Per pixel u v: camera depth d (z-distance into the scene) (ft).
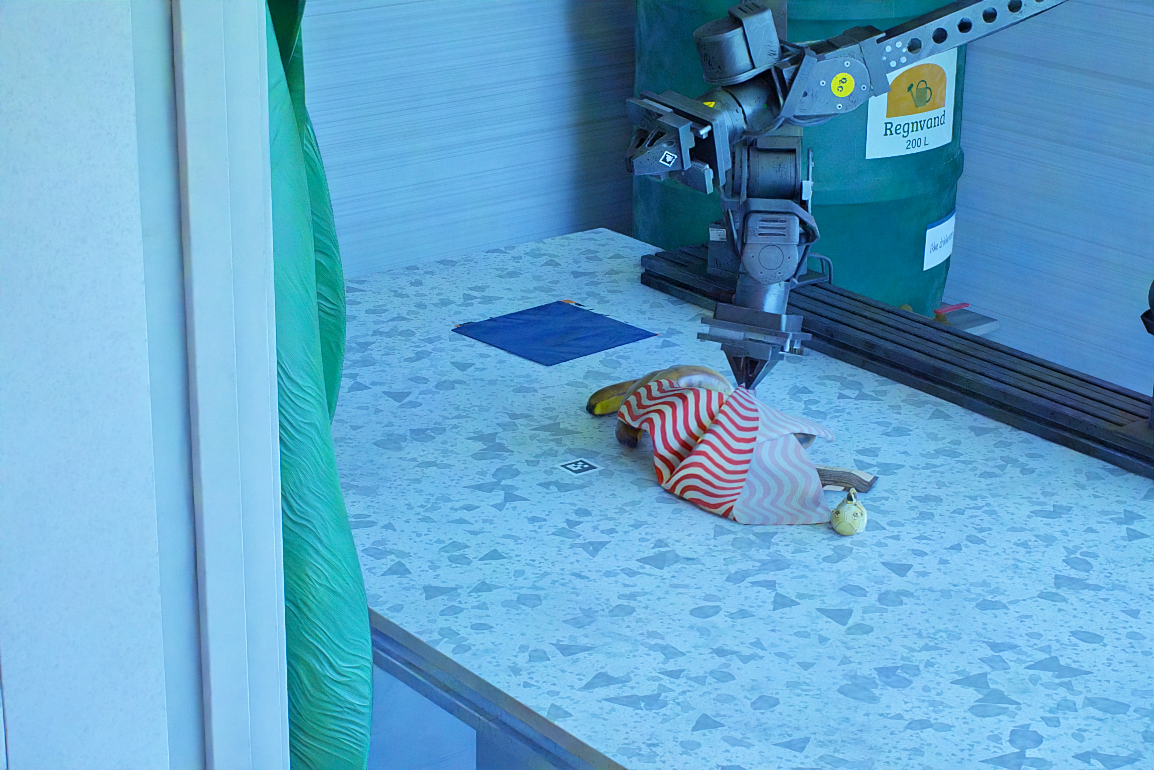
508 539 7.834
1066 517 8.068
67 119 4.248
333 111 12.958
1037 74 13.737
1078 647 7.119
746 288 8.463
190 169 4.568
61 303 4.340
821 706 6.739
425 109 13.350
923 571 7.631
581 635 7.156
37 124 4.213
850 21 12.350
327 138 12.981
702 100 7.501
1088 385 8.936
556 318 10.028
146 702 4.700
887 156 12.686
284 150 5.102
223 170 4.616
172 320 4.676
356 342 9.723
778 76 7.505
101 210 4.341
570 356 9.566
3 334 4.281
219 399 4.753
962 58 13.018
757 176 8.413
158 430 4.724
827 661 7.010
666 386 8.497
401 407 9.006
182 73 4.505
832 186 12.639
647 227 13.306
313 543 5.197
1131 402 8.765
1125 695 6.826
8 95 4.162
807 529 7.943
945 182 13.032
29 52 4.166
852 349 9.537
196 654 4.931
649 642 7.116
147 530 4.592
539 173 14.004
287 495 5.157
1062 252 13.863
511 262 10.820
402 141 13.308
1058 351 14.041
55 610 4.508
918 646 7.113
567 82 13.954
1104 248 13.615
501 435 8.738
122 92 4.303
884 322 9.635
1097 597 7.459
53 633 4.519
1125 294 13.565
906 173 12.798
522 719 6.754
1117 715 6.709
